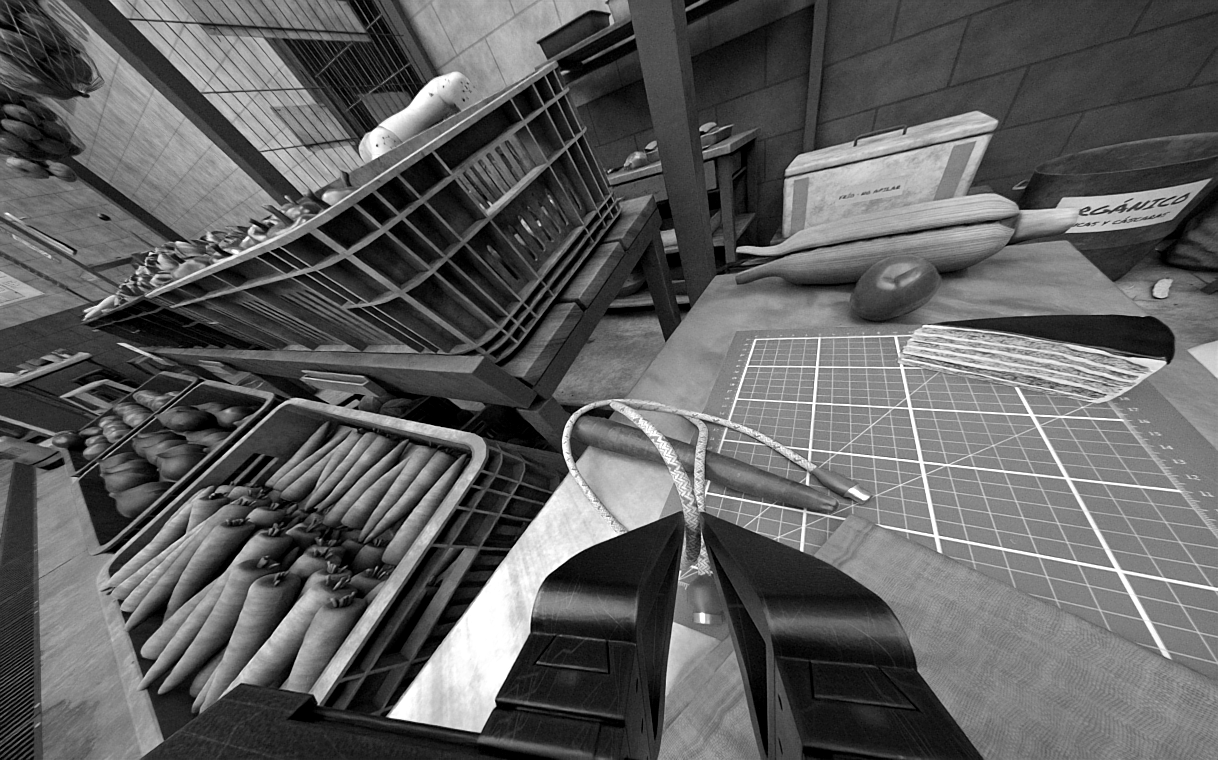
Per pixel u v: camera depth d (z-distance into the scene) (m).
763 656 0.076
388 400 1.446
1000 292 0.272
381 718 0.050
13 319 3.700
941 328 0.199
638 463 0.229
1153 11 0.956
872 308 0.264
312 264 0.210
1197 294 1.063
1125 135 1.148
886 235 0.288
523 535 0.208
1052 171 1.192
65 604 1.329
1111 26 0.997
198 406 0.804
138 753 0.810
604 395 1.489
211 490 0.459
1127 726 0.094
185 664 0.279
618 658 0.054
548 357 0.322
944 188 1.131
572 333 0.349
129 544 0.449
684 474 0.121
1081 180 1.013
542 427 0.351
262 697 0.053
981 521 0.146
